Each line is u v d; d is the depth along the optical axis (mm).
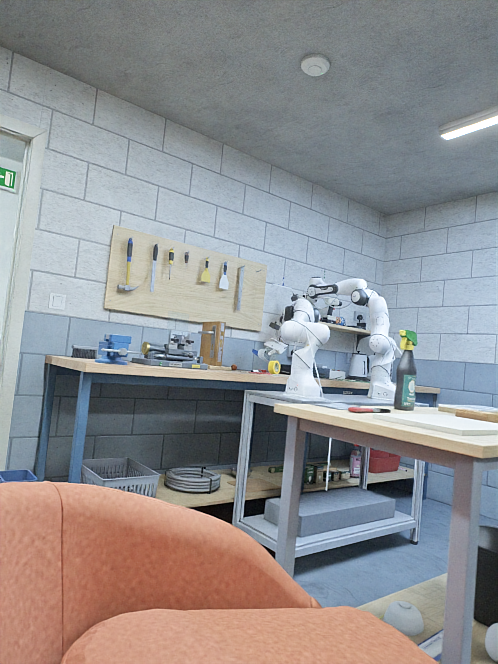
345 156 3284
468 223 3788
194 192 3131
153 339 2959
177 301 3032
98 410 2748
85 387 2075
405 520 2681
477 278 3675
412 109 2625
